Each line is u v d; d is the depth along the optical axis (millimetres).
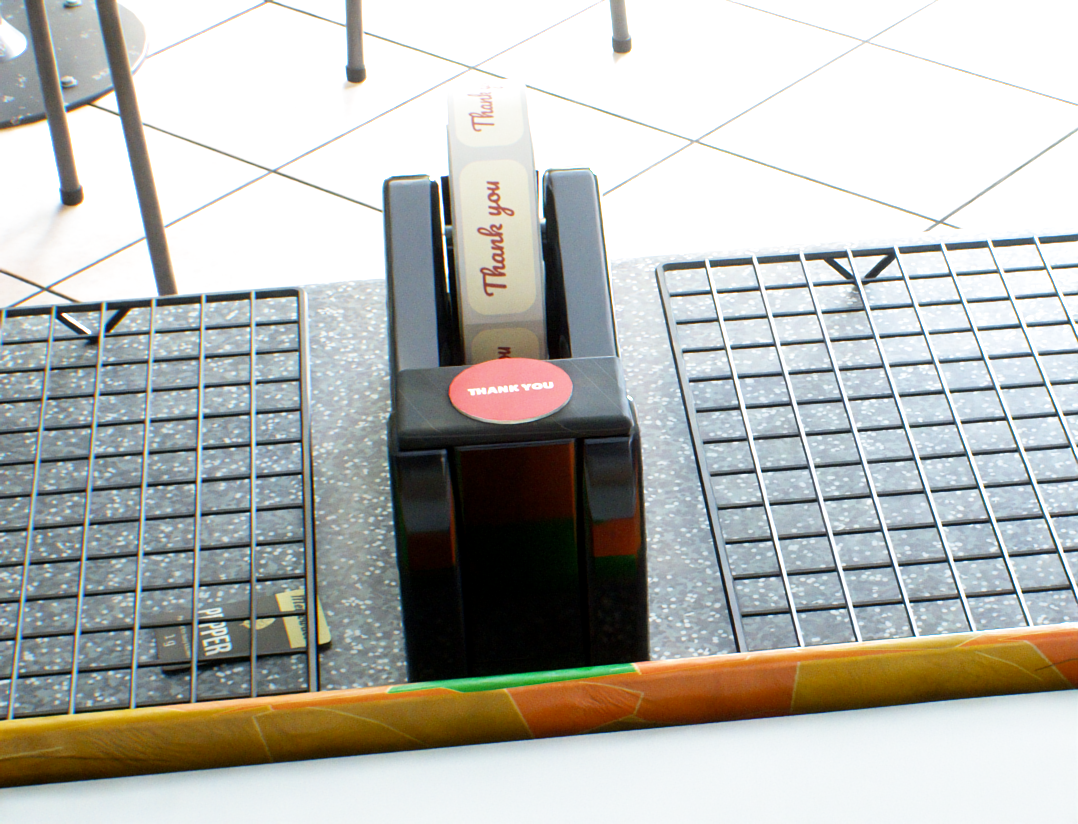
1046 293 1126
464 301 955
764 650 939
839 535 994
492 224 951
